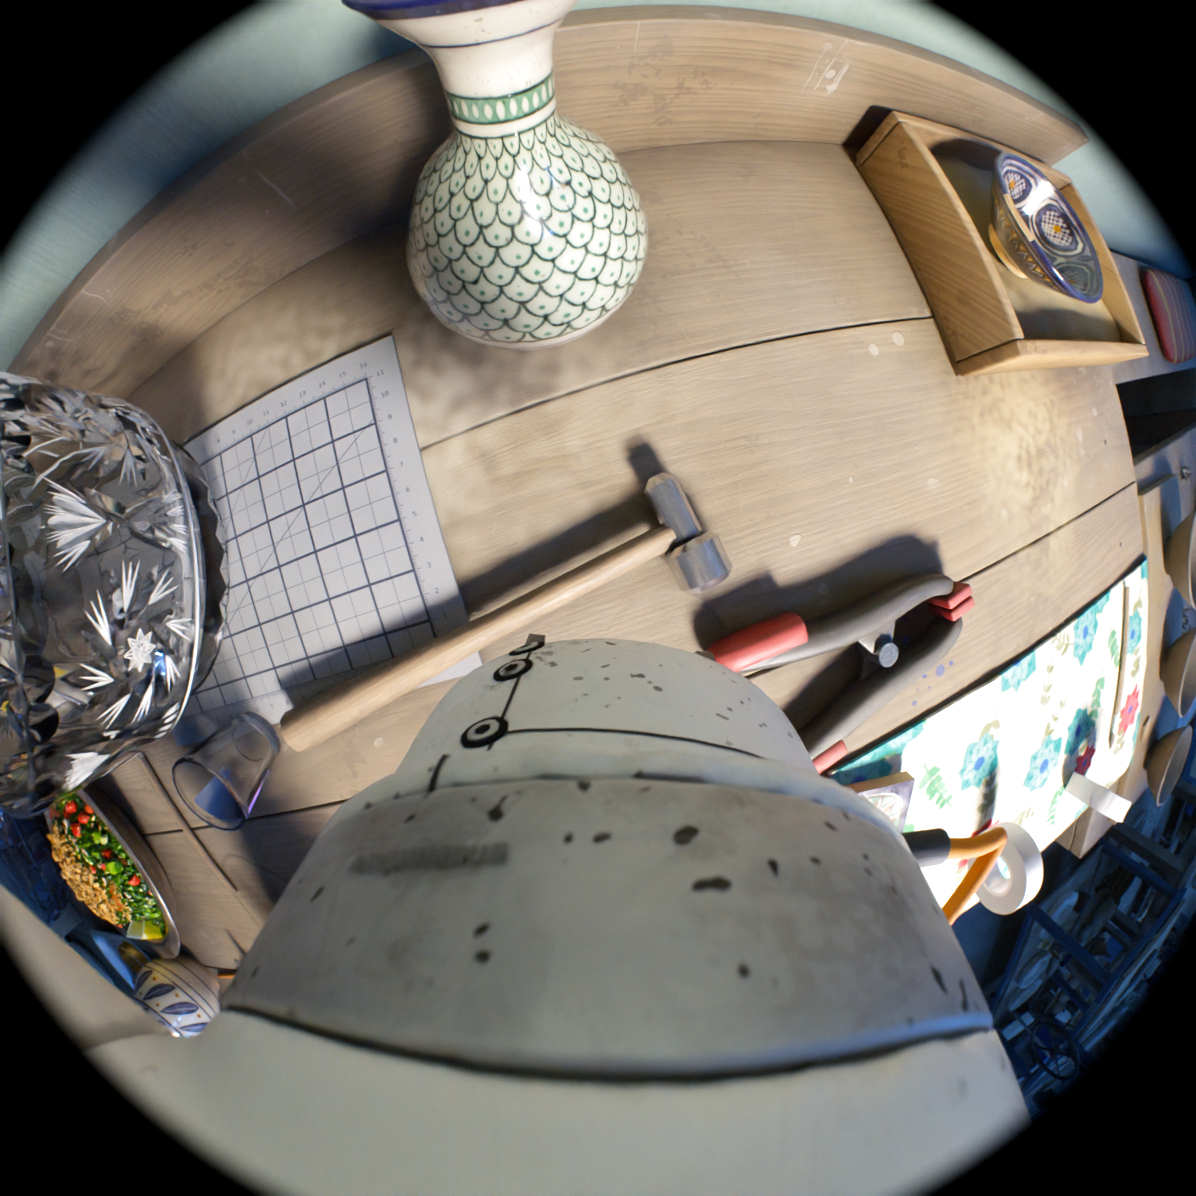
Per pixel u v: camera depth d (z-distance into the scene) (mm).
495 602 222
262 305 194
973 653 235
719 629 227
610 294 147
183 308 162
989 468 219
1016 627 234
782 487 218
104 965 278
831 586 226
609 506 217
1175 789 906
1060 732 245
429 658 202
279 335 198
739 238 199
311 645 218
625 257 137
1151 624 321
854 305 205
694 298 204
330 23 59
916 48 85
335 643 218
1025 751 246
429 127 132
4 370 92
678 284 203
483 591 221
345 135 116
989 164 148
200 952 259
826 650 208
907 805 228
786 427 214
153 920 220
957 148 142
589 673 69
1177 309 246
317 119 99
